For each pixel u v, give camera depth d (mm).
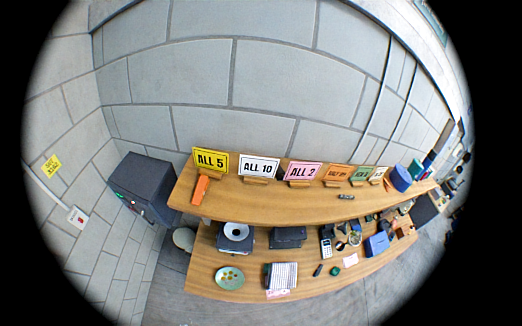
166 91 412
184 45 320
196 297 650
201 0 228
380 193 370
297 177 417
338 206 349
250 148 526
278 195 389
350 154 502
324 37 272
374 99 346
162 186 522
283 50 320
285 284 392
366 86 328
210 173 416
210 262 520
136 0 164
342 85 349
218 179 413
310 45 298
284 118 444
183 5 233
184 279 809
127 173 489
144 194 433
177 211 722
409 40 131
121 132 544
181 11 246
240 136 499
